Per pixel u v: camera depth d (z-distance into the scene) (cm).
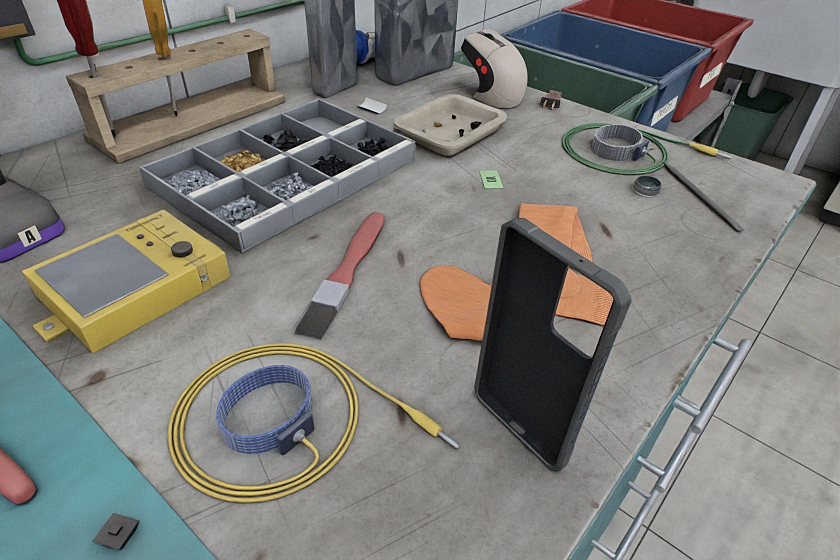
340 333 49.1
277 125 75.1
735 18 145.8
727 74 252.9
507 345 39.9
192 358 46.4
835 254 202.8
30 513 36.4
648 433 42.9
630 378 46.5
